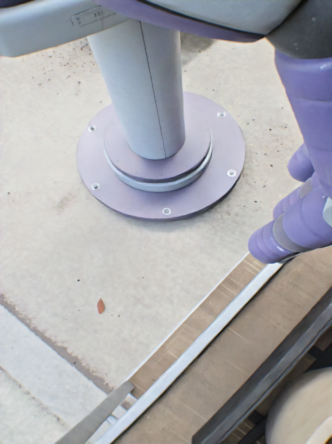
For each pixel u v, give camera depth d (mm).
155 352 877
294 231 98
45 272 1159
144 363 871
